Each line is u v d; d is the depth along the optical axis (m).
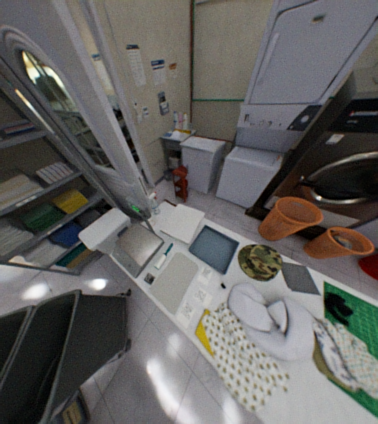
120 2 1.227
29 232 1.132
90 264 1.782
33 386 0.682
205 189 2.343
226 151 2.898
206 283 0.762
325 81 0.985
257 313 0.579
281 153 1.611
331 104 1.319
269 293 0.707
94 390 1.104
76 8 2.790
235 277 0.769
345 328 0.607
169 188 2.678
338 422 0.481
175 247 0.929
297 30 0.921
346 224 1.447
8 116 0.990
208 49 2.000
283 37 0.964
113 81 1.444
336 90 1.629
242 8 1.627
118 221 1.387
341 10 0.818
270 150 1.667
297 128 1.217
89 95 0.683
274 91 1.146
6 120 0.991
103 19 1.178
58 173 1.093
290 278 0.738
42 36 0.597
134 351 1.208
